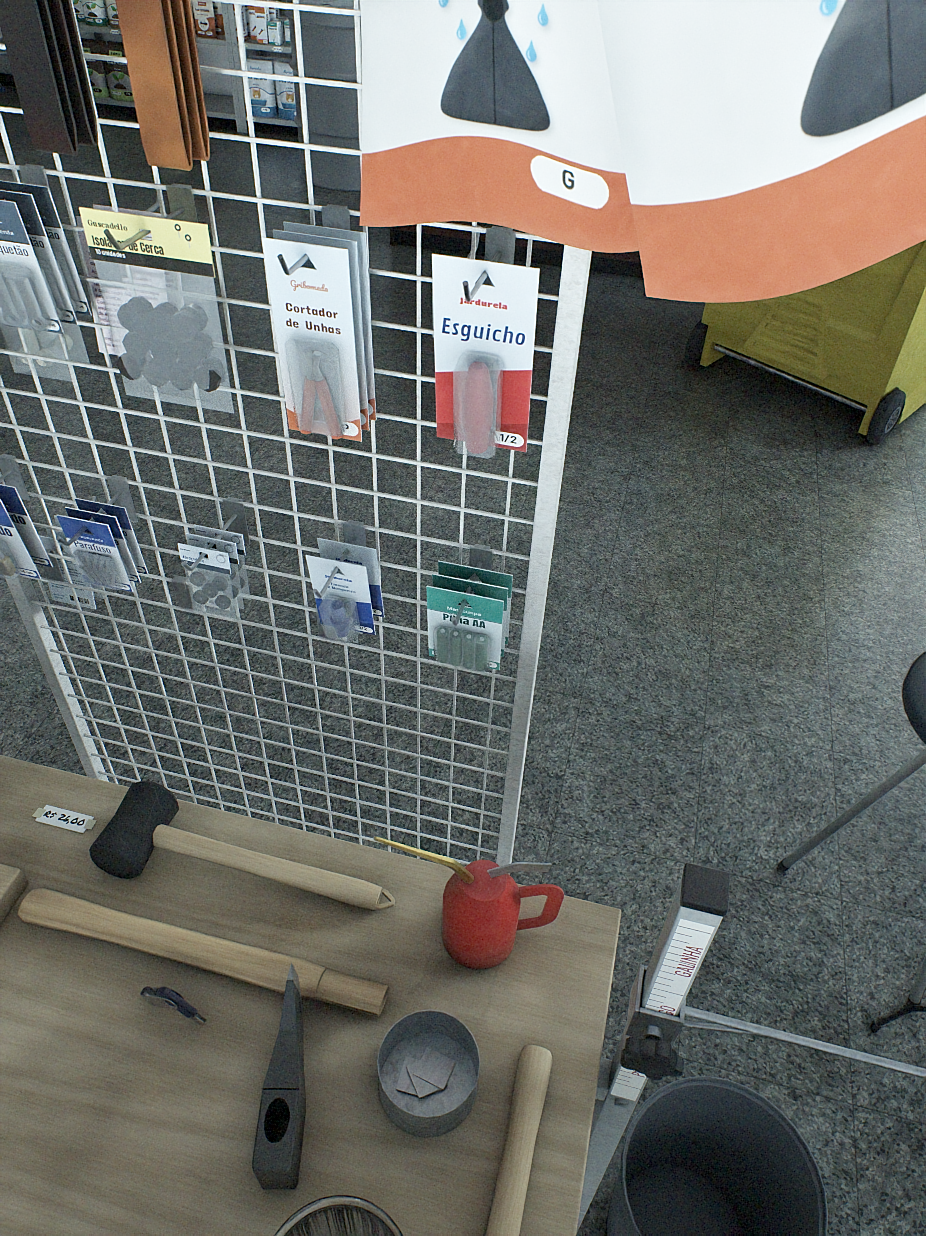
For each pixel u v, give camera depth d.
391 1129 0.789
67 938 0.905
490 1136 0.788
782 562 2.747
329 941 0.913
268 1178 0.725
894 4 0.473
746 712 2.294
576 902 0.956
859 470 3.139
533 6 0.596
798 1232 1.277
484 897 0.836
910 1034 1.713
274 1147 0.719
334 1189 0.754
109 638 2.397
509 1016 0.865
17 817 1.005
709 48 0.505
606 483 3.019
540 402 3.395
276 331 0.810
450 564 0.998
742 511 2.933
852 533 2.869
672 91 0.523
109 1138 0.775
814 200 0.543
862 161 0.527
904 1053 1.686
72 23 0.690
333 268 0.752
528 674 1.115
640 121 0.539
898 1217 1.491
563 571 2.675
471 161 0.680
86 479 2.919
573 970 0.901
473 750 2.170
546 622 2.510
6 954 0.890
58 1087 0.803
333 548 1.026
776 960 1.810
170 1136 0.778
